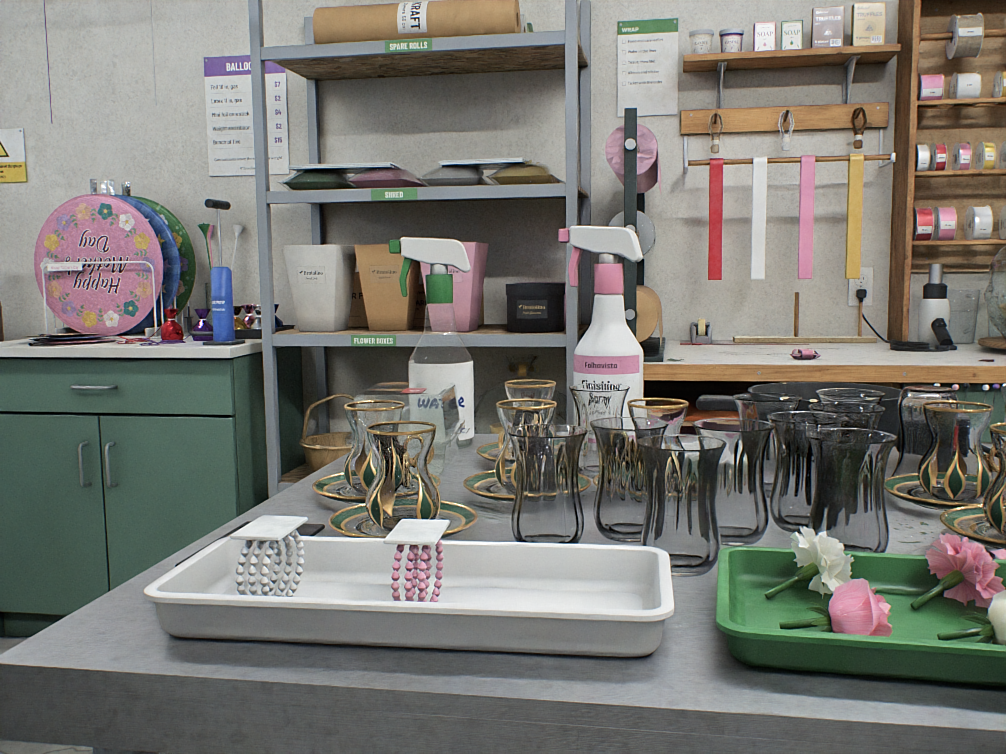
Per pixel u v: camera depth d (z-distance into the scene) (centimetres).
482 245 276.4
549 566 64.3
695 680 50.3
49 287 310.5
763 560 64.7
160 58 318.1
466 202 305.9
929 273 265.3
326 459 285.6
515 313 267.4
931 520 80.7
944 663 48.9
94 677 52.7
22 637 297.0
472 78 301.0
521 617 53.0
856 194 269.3
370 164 272.9
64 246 307.8
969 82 262.2
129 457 278.6
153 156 322.6
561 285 267.7
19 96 328.5
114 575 283.9
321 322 281.3
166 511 278.5
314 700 50.5
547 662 52.8
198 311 292.1
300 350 319.9
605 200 298.3
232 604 54.9
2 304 338.9
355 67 289.0
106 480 280.7
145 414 280.1
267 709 51.1
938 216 268.1
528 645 53.4
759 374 224.8
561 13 294.0
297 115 312.3
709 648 54.5
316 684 50.4
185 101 318.3
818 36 272.8
